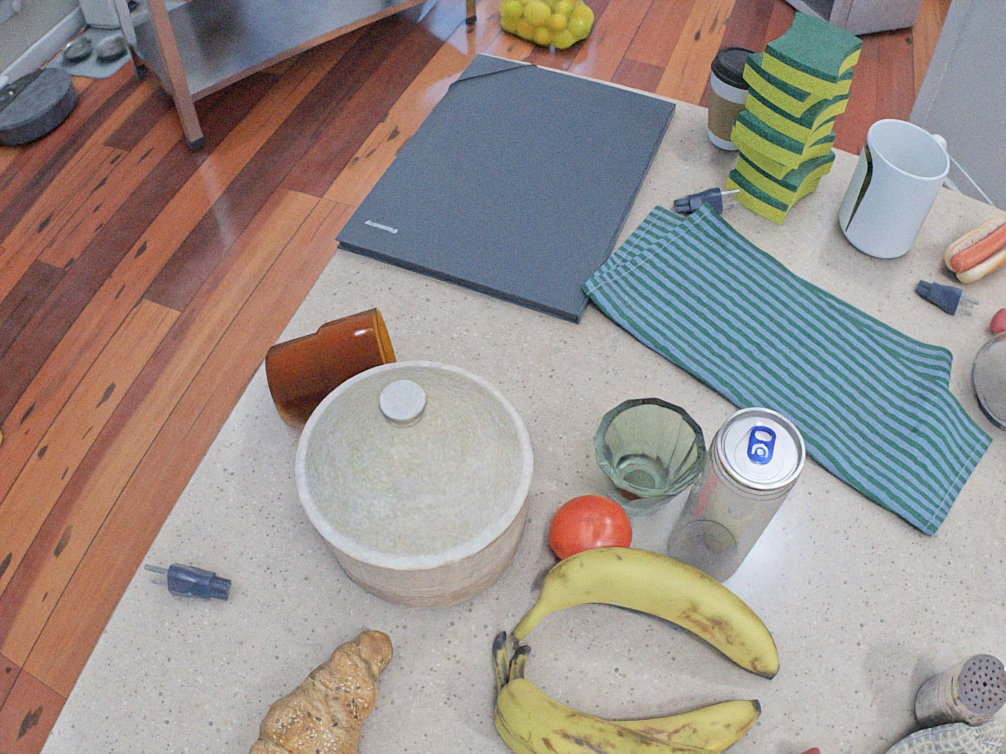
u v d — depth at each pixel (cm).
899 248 74.9
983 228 76.0
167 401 173.9
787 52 65.4
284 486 63.3
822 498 62.5
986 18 170.7
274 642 56.2
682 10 262.9
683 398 67.9
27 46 245.5
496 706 52.3
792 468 47.0
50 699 134.8
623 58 244.4
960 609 56.5
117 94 239.8
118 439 168.3
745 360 69.8
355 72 240.2
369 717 53.3
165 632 56.2
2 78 235.6
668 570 52.4
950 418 65.2
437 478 49.2
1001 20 166.0
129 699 53.0
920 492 61.5
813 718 52.6
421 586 53.0
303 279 193.1
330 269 75.8
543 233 76.4
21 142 225.6
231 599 57.9
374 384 53.4
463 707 53.8
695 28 256.3
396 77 238.2
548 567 59.7
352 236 76.3
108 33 262.7
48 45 254.1
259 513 62.0
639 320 71.2
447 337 71.4
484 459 51.1
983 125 187.0
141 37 226.7
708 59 245.6
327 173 213.9
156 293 191.3
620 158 82.5
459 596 56.6
